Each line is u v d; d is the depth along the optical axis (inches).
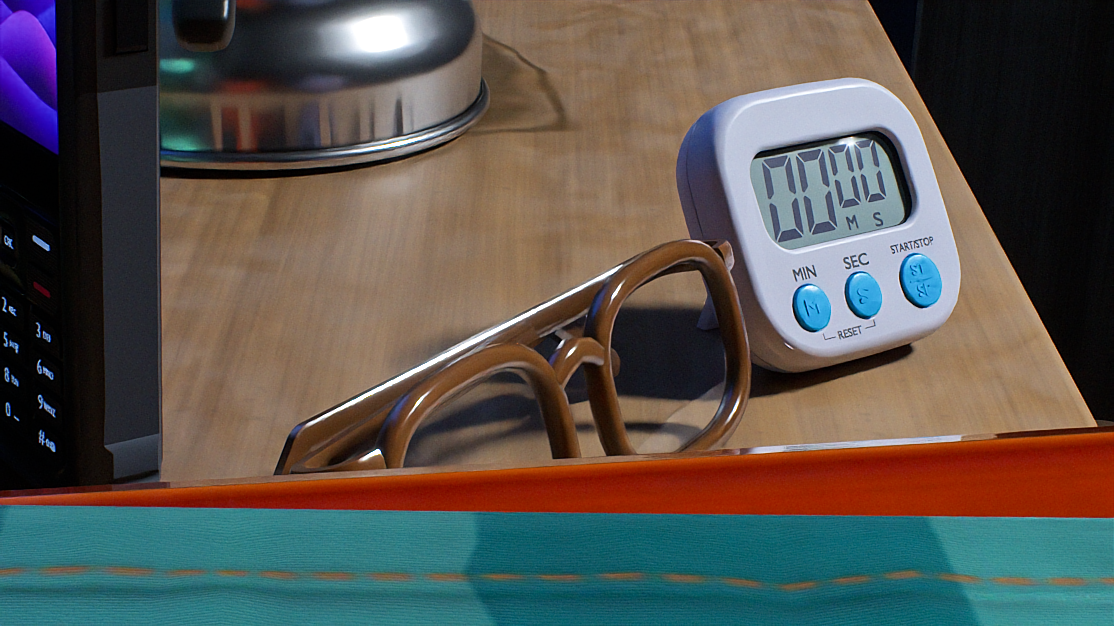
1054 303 81.19
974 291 21.16
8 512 4.77
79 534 4.70
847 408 18.47
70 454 15.33
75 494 4.97
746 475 5.24
